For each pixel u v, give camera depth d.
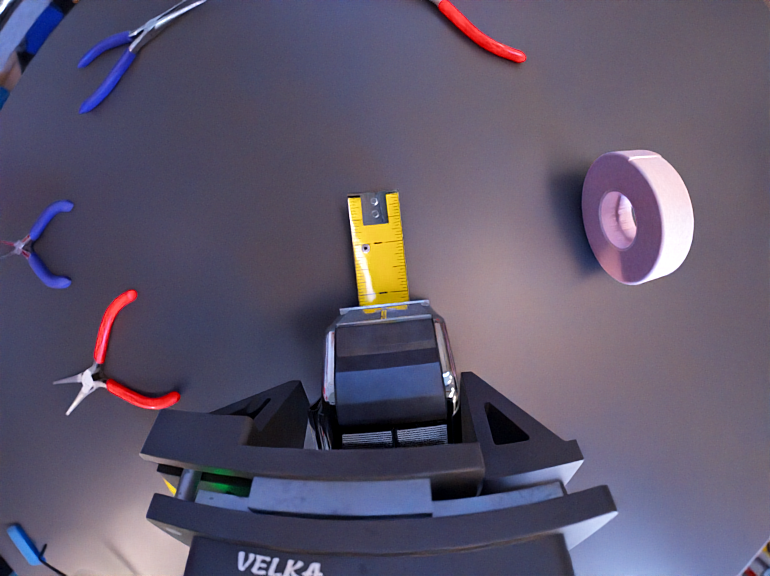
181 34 0.169
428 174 0.178
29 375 0.182
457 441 0.105
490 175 0.179
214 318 0.181
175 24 0.168
